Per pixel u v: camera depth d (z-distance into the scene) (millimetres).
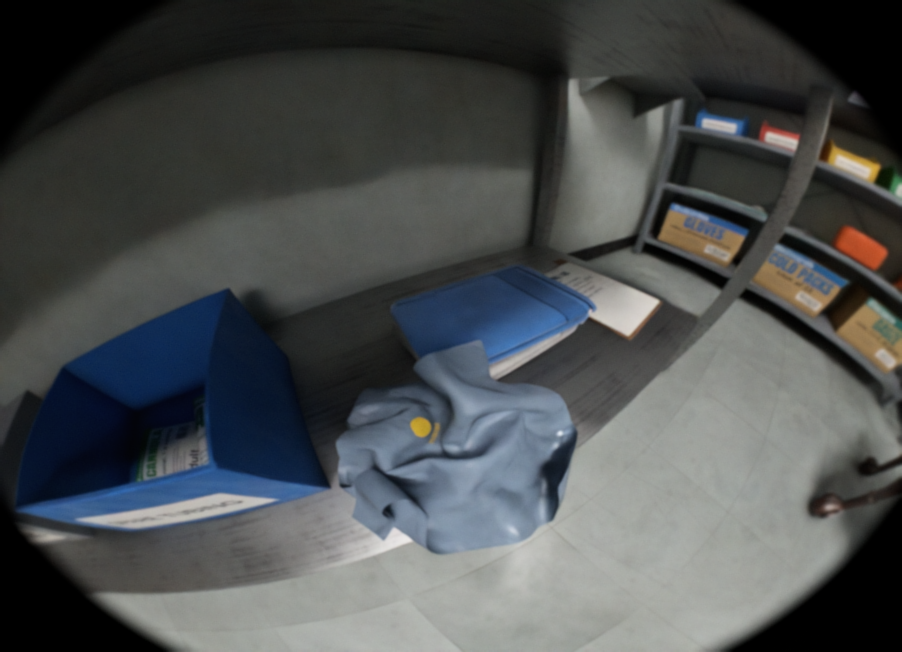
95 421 183
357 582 235
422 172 484
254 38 100
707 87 424
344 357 428
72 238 164
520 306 388
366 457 256
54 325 193
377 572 258
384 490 190
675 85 325
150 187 221
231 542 157
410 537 179
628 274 1043
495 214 674
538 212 703
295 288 530
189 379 335
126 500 76
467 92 365
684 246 1013
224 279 420
